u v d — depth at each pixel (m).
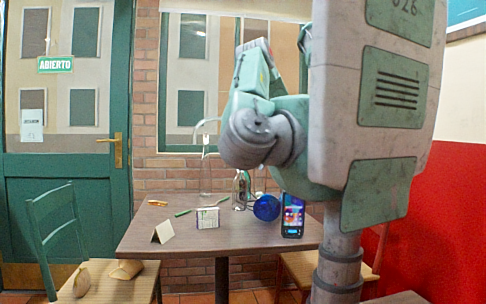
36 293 1.629
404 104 0.601
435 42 0.630
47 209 1.032
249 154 0.563
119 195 1.705
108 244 1.726
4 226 1.565
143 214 1.177
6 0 1.464
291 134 0.590
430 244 1.064
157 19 1.646
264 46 0.802
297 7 1.794
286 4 1.777
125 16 1.617
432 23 0.608
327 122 0.512
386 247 1.339
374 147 0.581
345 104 0.520
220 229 1.042
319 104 0.511
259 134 0.550
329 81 0.497
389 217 0.653
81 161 1.641
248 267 1.903
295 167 0.610
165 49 1.730
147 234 0.961
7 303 1.489
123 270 1.155
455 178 0.961
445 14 0.635
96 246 1.711
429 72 0.635
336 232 0.698
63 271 1.665
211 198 1.486
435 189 1.056
